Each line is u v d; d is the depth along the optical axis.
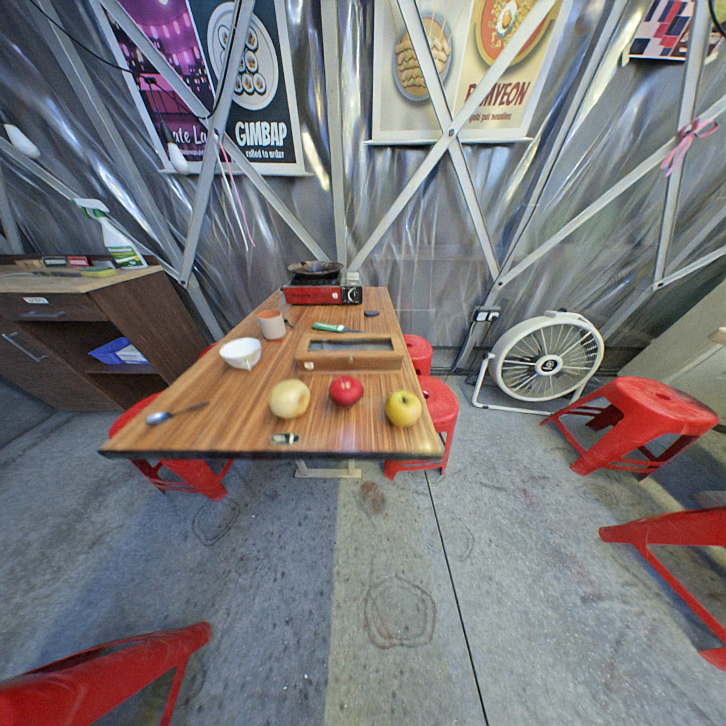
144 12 0.651
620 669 0.583
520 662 0.592
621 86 1.559
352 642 0.618
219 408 0.430
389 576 0.731
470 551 0.786
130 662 0.442
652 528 0.697
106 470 1.028
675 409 0.789
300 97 0.941
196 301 1.239
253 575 0.732
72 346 1.013
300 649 0.608
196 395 0.461
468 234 2.201
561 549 0.792
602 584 0.717
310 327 0.738
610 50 1.457
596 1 0.567
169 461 0.732
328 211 1.220
